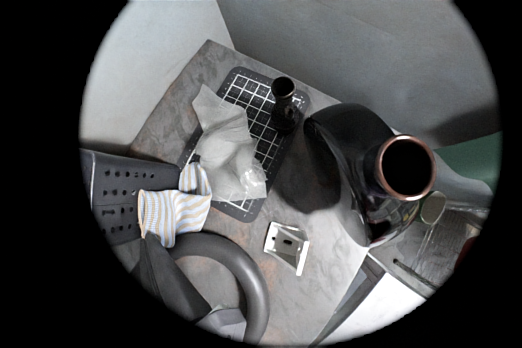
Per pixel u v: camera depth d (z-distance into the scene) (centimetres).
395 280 35.9
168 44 32.6
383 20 24.3
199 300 14.0
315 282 29.0
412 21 22.0
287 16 32.7
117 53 24.2
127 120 32.1
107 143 29.8
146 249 19.0
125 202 20.3
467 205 68.5
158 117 35.4
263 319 24.5
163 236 23.2
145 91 33.1
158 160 33.4
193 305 12.9
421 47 24.7
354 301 37.2
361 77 37.8
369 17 25.0
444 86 28.2
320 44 35.2
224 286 28.6
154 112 35.6
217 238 28.2
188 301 13.2
